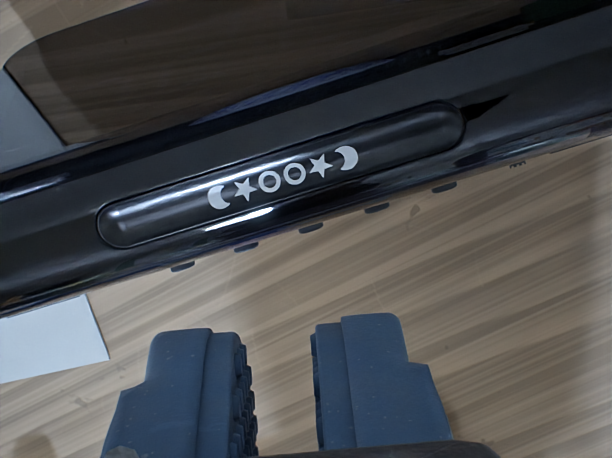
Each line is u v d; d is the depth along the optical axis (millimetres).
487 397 333
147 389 114
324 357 118
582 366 327
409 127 208
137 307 324
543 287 317
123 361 332
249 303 322
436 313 322
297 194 212
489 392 332
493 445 340
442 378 331
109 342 329
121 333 328
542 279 316
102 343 328
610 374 328
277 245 314
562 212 307
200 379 115
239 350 126
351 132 207
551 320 321
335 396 111
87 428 342
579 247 311
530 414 335
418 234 311
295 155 210
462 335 324
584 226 309
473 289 318
